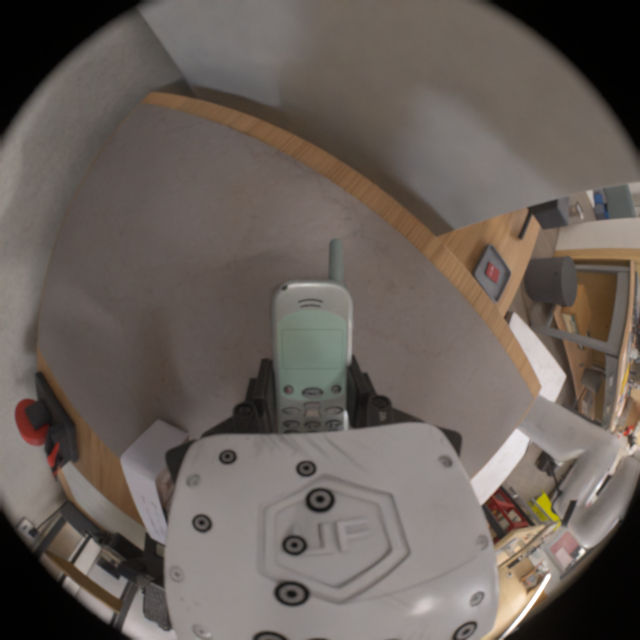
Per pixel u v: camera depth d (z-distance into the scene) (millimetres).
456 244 298
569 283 730
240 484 54
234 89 140
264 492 52
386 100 92
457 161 106
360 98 102
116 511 204
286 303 130
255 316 154
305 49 67
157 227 141
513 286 310
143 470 101
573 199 944
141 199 135
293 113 157
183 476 54
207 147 132
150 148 127
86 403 163
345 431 75
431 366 163
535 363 336
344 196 143
